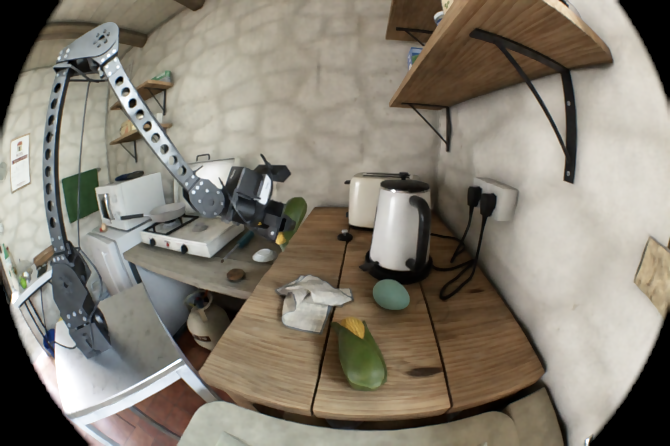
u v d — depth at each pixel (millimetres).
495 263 443
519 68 169
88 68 116
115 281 707
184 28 847
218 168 1037
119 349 170
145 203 913
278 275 516
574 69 127
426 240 386
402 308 368
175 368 203
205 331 955
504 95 365
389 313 383
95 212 1100
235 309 1416
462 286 429
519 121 328
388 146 958
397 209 452
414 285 462
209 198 357
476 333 293
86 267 180
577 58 96
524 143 321
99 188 734
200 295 1446
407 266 454
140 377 145
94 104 884
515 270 342
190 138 1071
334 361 280
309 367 268
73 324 97
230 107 995
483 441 101
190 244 732
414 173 979
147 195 928
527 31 116
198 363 899
